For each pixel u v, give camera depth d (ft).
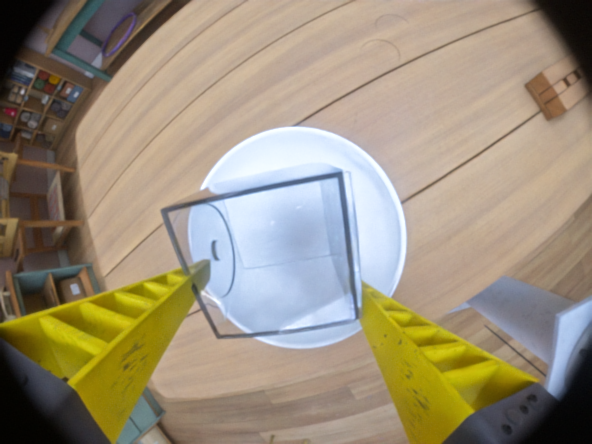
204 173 1.054
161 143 1.145
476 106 0.726
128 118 1.254
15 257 3.029
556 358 0.488
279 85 0.959
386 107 0.836
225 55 1.046
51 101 4.480
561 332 0.495
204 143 1.059
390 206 0.675
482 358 0.165
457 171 0.760
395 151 0.829
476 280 0.731
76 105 5.459
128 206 1.218
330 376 3.244
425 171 0.797
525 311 0.907
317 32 0.912
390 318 0.252
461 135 0.752
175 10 4.434
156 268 1.143
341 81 0.884
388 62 0.827
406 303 0.810
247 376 0.991
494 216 0.714
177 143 1.109
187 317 1.085
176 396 1.139
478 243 0.734
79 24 2.586
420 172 0.803
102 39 4.575
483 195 0.729
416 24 0.781
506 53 0.656
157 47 1.220
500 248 0.703
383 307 0.312
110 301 0.192
